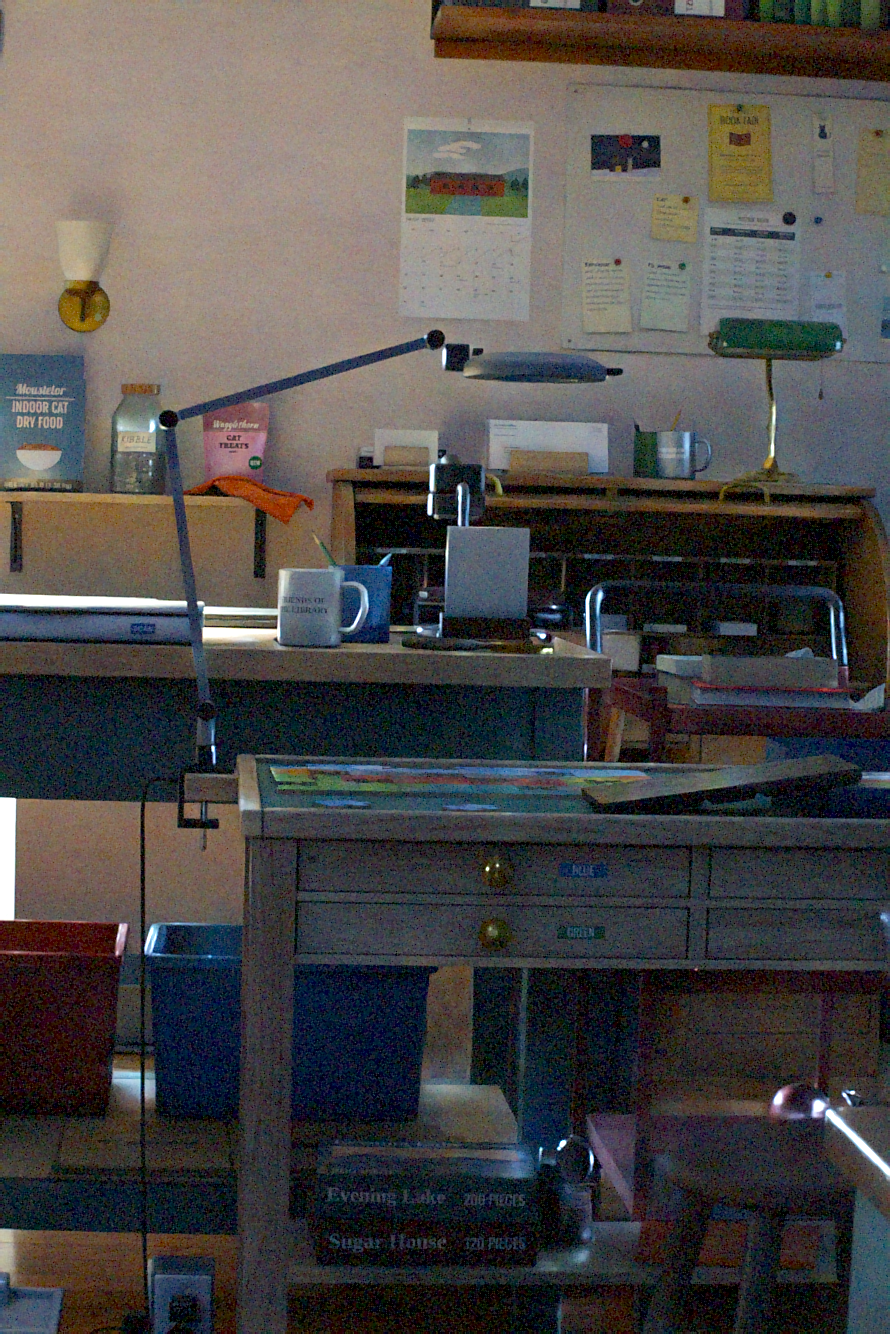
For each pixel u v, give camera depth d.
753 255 5.965
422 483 5.642
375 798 3.016
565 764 3.431
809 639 5.725
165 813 5.944
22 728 3.478
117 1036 5.463
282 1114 2.816
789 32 5.655
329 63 5.881
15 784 3.481
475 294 5.927
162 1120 3.930
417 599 5.800
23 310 5.859
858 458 6.021
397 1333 3.589
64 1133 3.713
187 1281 3.385
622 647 5.190
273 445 5.918
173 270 5.880
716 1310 3.732
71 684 3.479
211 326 5.893
